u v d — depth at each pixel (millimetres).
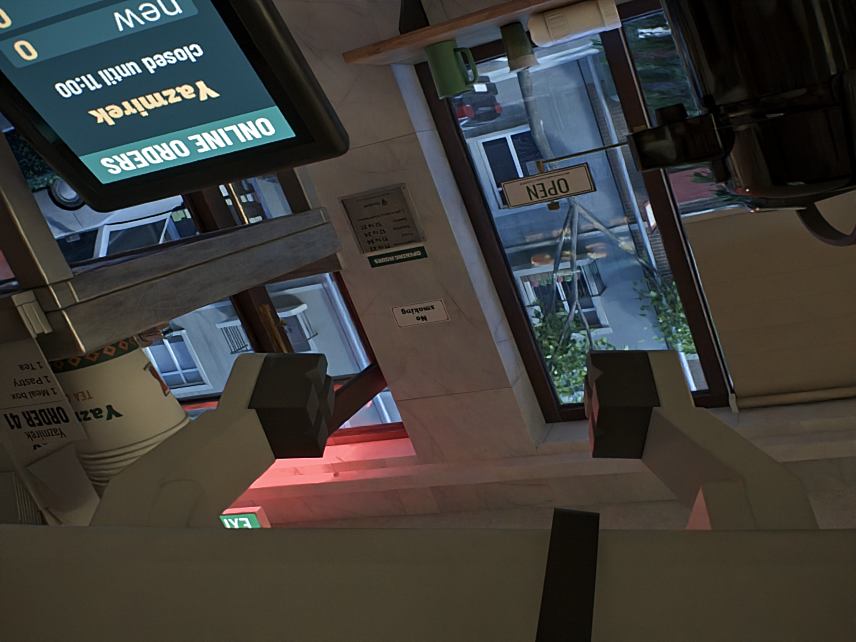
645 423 133
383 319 2863
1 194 459
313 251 734
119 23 382
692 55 515
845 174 485
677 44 531
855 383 2597
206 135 435
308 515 3306
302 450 143
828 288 2514
